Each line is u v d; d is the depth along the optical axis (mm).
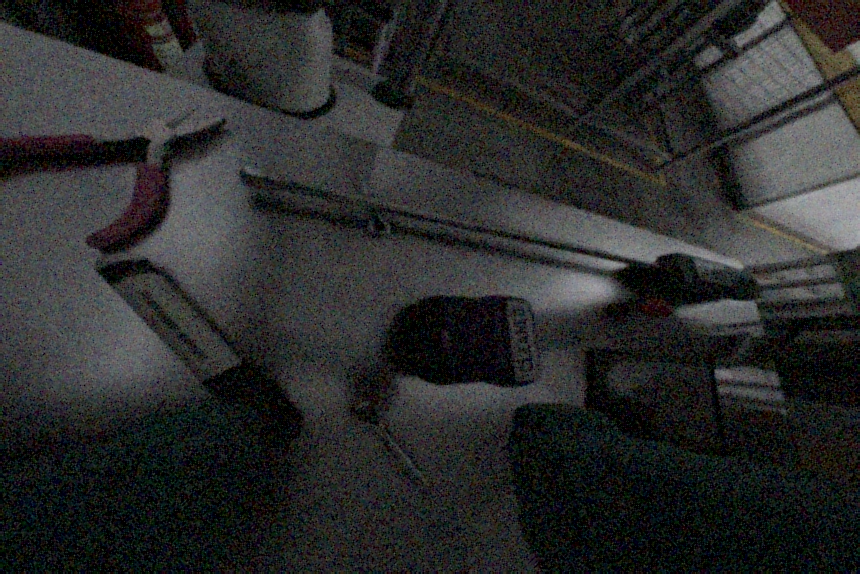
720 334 309
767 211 2710
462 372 122
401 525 142
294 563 122
